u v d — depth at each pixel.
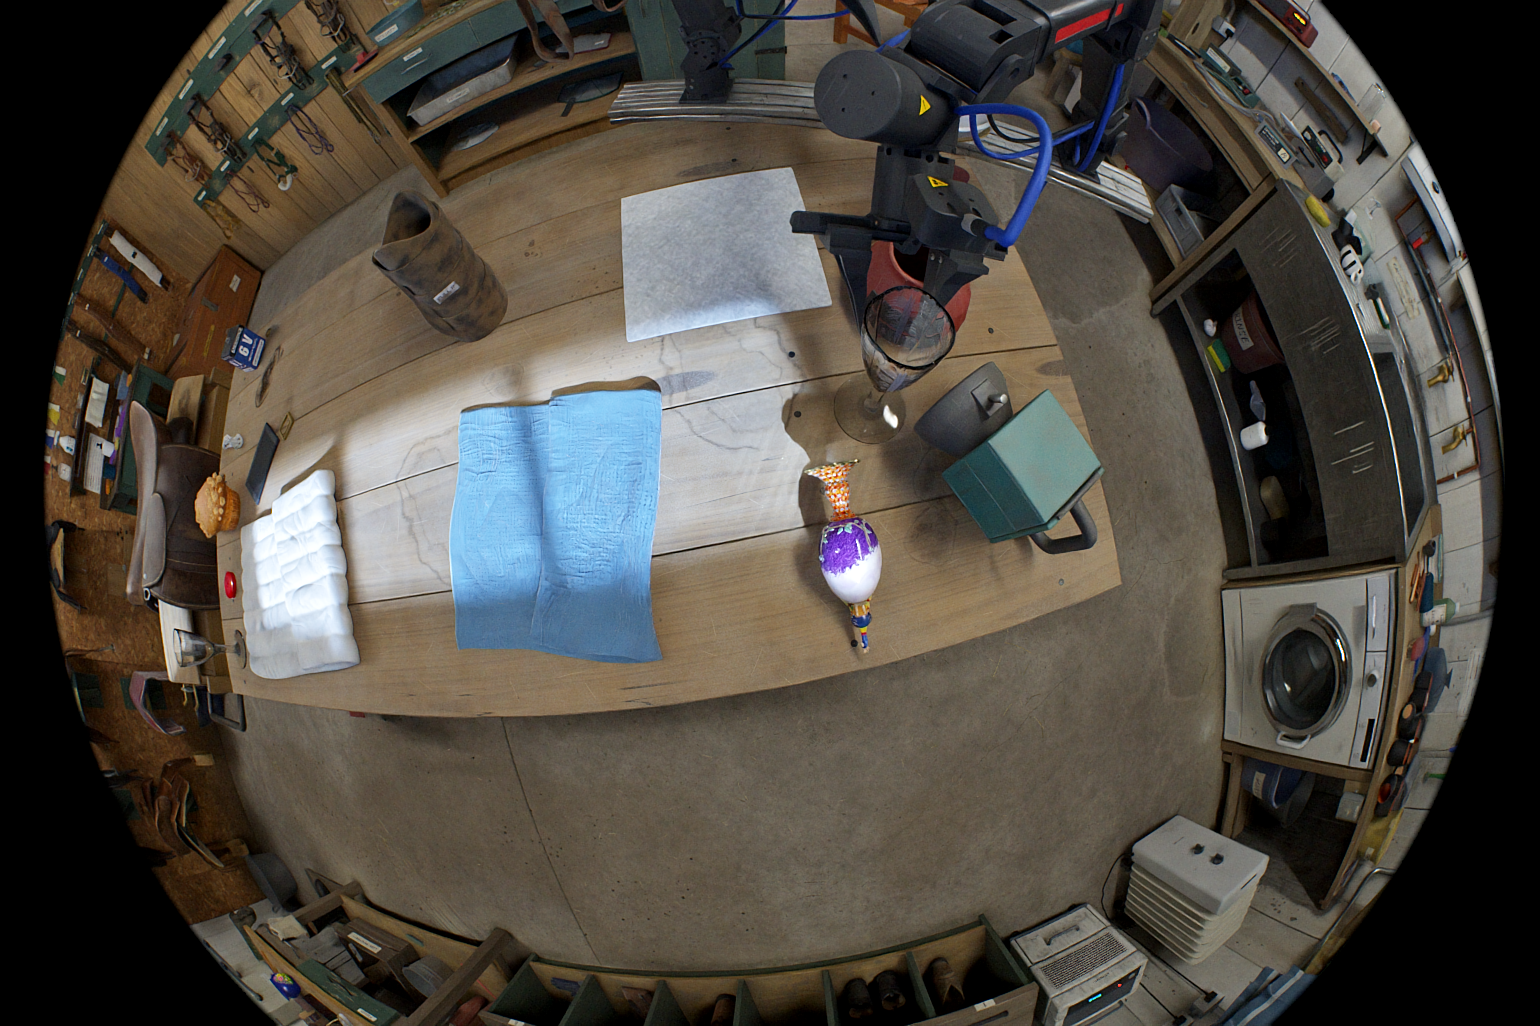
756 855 1.127
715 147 0.588
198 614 0.486
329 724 1.166
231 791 0.961
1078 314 1.408
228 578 0.465
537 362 0.530
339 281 0.577
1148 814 1.086
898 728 1.194
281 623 0.460
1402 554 0.365
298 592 0.457
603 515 0.487
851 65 0.213
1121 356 1.381
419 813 1.120
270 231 1.380
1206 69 0.649
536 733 1.194
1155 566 1.253
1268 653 0.905
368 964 0.660
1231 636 1.142
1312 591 0.750
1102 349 1.385
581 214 0.569
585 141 1.579
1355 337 0.481
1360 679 0.469
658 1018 0.769
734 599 0.480
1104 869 1.054
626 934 1.058
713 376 0.522
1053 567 0.480
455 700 0.459
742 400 0.516
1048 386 0.517
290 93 0.710
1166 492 1.295
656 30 1.120
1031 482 0.368
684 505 0.498
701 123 0.600
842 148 0.585
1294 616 0.804
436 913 1.023
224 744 1.075
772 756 1.186
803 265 0.543
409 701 0.457
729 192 0.565
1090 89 0.360
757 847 1.133
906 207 0.269
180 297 1.026
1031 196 0.190
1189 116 1.089
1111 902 1.013
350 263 0.583
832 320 0.532
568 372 0.526
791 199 0.562
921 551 0.486
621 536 0.482
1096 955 0.696
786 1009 0.923
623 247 0.552
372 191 1.628
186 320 1.024
